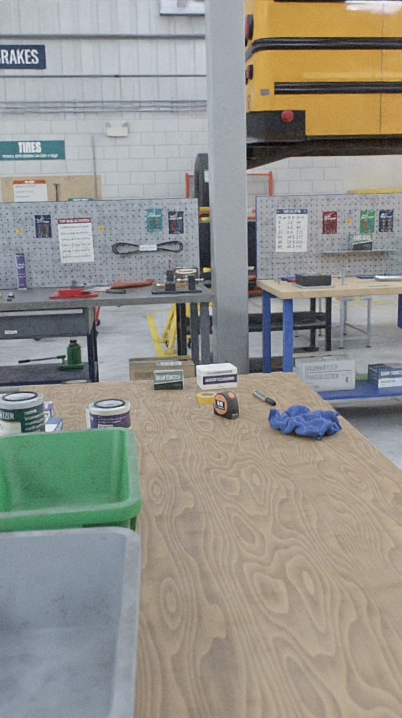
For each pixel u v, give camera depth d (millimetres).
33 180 10994
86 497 1309
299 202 4519
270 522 1194
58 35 10565
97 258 4440
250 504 1269
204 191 10322
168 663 827
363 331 6866
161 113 11040
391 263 4675
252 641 865
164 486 1364
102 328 8343
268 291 4230
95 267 4450
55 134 10918
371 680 788
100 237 4415
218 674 805
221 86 4250
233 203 4402
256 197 4481
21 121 10821
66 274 4437
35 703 758
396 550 1084
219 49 4206
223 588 989
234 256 4471
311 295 3904
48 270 4419
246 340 4593
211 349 6884
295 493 1313
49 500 1300
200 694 772
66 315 3796
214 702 759
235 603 950
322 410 1700
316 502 1270
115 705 574
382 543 1108
